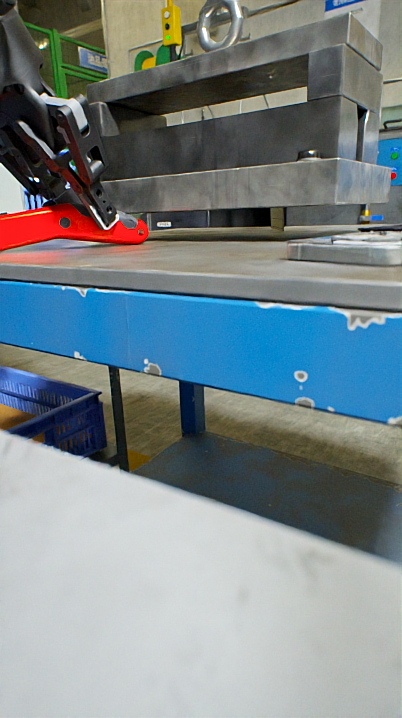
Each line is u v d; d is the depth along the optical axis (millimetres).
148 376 1920
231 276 217
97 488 102
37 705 57
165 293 245
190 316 237
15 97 345
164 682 60
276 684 59
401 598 71
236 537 85
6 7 296
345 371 198
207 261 275
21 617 70
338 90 366
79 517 93
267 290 208
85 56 4586
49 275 292
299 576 76
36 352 2332
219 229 758
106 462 1021
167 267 253
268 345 216
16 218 398
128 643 65
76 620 69
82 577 77
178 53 3080
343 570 76
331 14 2510
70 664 62
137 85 480
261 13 2714
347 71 368
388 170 476
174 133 460
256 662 62
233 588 74
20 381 1168
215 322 229
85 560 81
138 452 1309
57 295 293
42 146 363
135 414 1559
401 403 188
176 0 2985
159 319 250
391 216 1808
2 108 363
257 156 418
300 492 764
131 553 82
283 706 56
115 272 259
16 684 60
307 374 208
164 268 249
